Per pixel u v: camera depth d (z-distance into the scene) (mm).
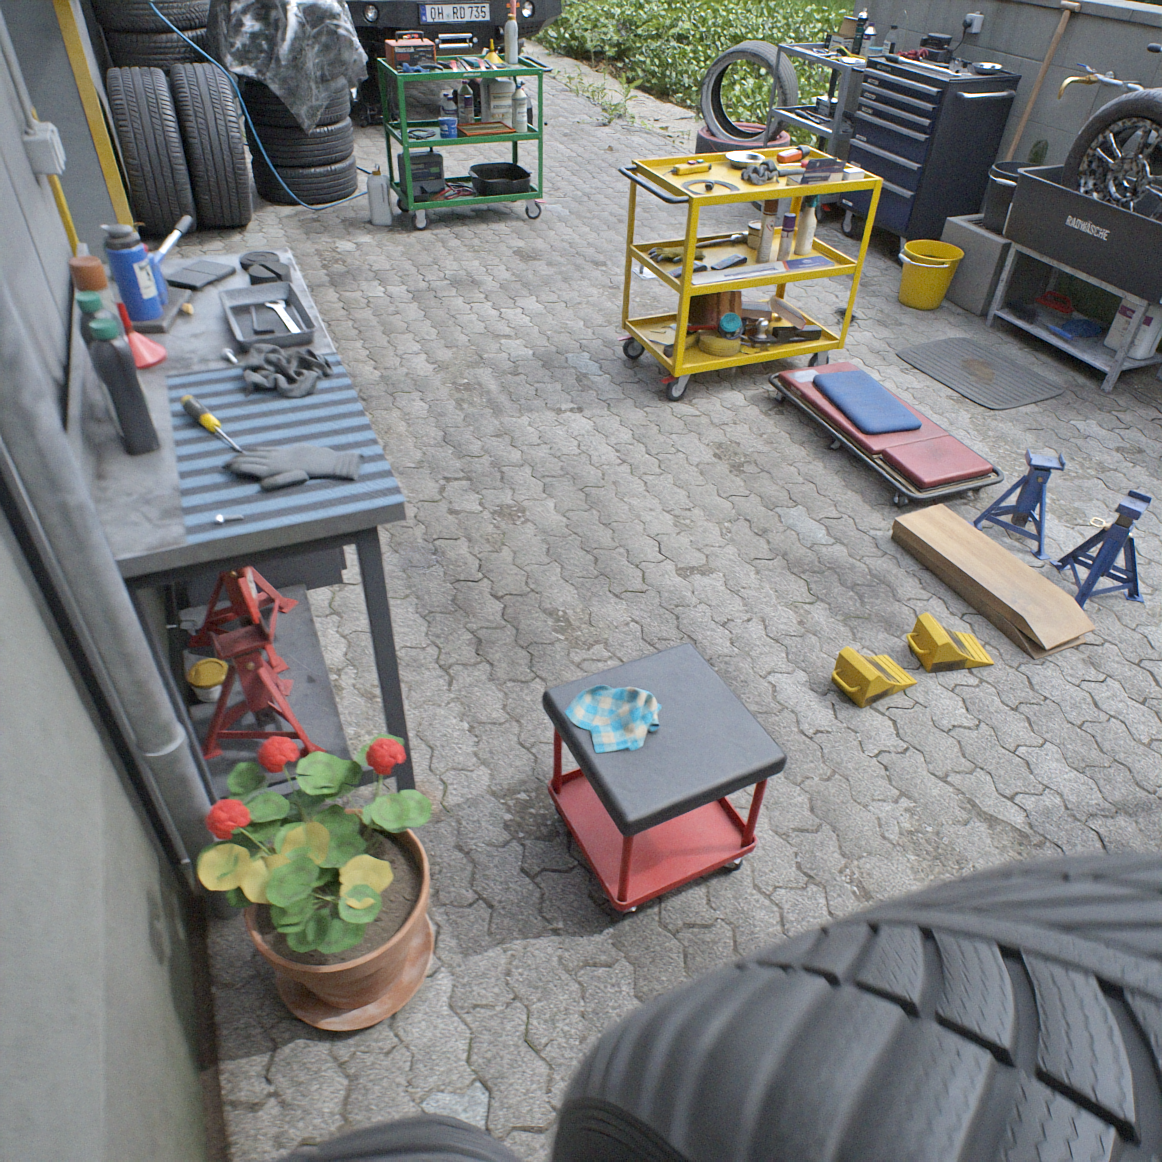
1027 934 232
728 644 2469
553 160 6318
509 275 4572
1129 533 2533
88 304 1504
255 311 2045
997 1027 193
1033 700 2338
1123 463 3294
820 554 2805
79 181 4269
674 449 3274
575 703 1702
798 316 3626
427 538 2806
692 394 3615
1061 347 3885
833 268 3433
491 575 2672
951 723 2266
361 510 1453
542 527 2871
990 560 2656
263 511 1436
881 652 2463
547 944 1774
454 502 2968
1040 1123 163
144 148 4343
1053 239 3778
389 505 1468
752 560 2772
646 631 2499
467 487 3041
